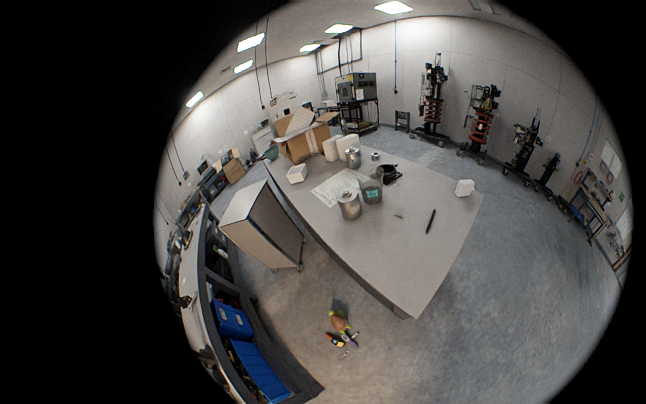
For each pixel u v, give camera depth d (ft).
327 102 12.750
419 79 8.073
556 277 3.485
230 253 3.368
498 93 4.552
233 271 2.946
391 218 2.011
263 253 3.164
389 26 4.569
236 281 2.755
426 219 1.999
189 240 1.366
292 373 1.631
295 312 3.345
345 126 14.289
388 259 1.638
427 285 1.439
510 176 8.132
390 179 2.515
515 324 2.865
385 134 11.711
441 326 3.277
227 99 4.192
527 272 3.968
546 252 4.365
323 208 2.142
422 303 1.320
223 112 4.778
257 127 10.070
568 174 4.963
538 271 3.891
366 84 8.323
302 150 3.051
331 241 1.778
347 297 3.842
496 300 3.549
